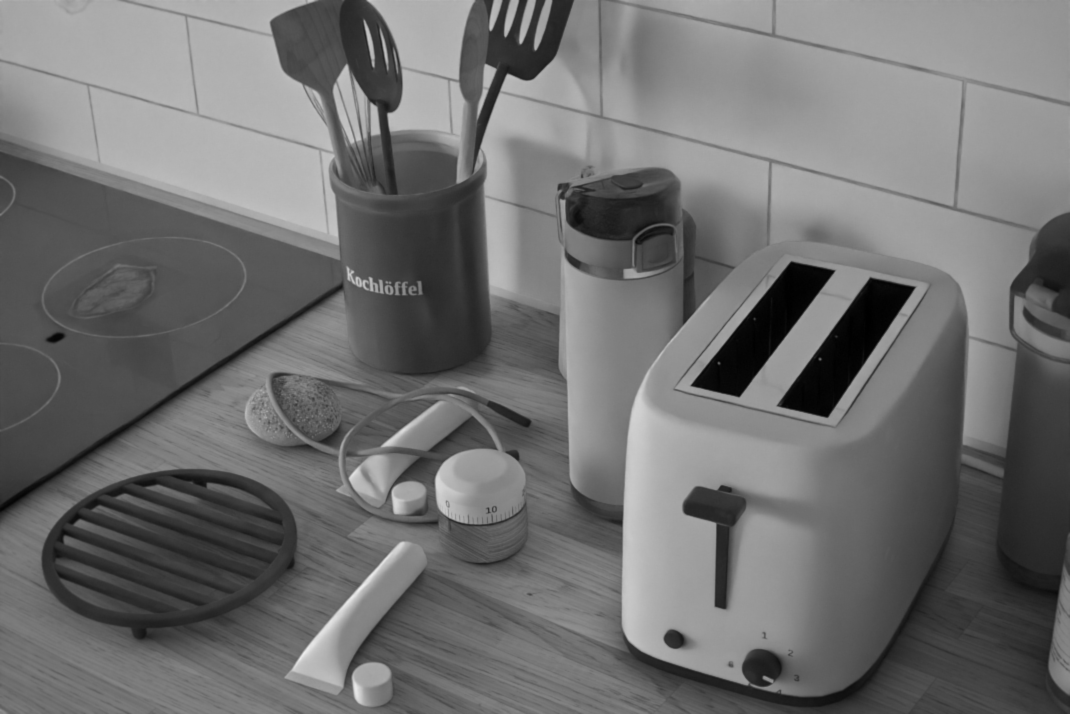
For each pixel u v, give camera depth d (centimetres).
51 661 126.9
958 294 126.9
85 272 171.9
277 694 123.6
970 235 137.4
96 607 128.9
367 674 122.6
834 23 135.9
